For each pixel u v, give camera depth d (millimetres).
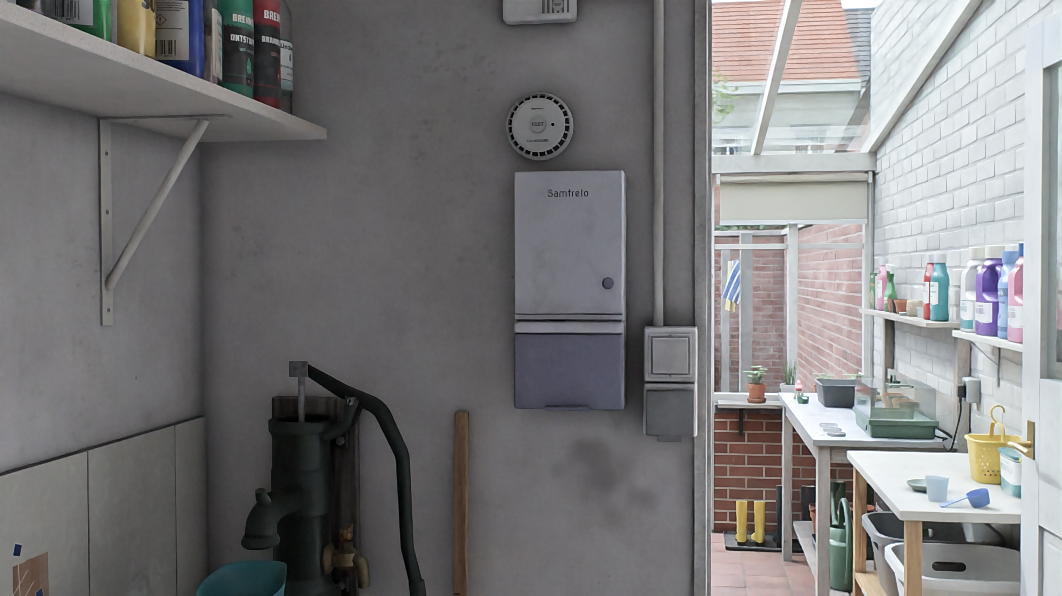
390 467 1791
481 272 1759
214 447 1839
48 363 1397
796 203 5931
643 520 1728
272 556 1827
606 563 1739
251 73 1527
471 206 1758
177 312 1749
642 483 1727
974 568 3188
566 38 1727
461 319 1766
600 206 1628
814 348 8696
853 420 4424
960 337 3549
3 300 1306
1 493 1284
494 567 1768
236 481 1834
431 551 1784
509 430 1758
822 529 3948
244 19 1511
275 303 1815
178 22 1333
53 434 1409
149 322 1658
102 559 1505
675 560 1722
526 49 1738
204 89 1318
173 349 1736
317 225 1800
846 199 5889
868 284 5900
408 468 1704
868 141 5788
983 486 3101
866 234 5895
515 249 1650
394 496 1791
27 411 1353
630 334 1723
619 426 1730
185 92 1307
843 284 7068
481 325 1761
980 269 3376
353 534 1781
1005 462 3005
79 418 1469
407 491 1702
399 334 1783
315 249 1802
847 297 6880
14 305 1327
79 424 1469
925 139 4609
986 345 3655
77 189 1463
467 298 1763
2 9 931
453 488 1775
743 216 5977
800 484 5921
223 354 1832
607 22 1716
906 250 5001
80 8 1130
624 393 1669
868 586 3525
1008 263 3155
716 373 11703
